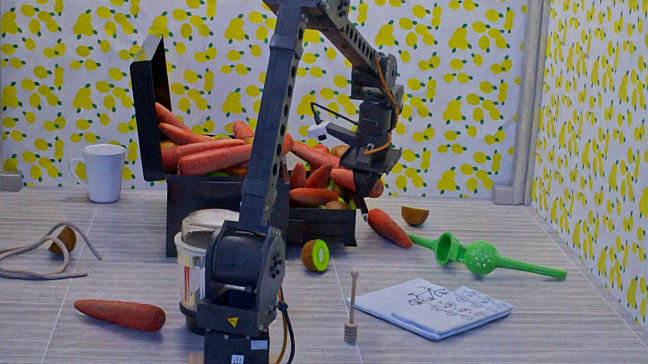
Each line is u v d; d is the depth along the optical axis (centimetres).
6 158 235.1
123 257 197.8
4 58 229.3
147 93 191.0
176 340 164.2
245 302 152.0
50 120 233.7
